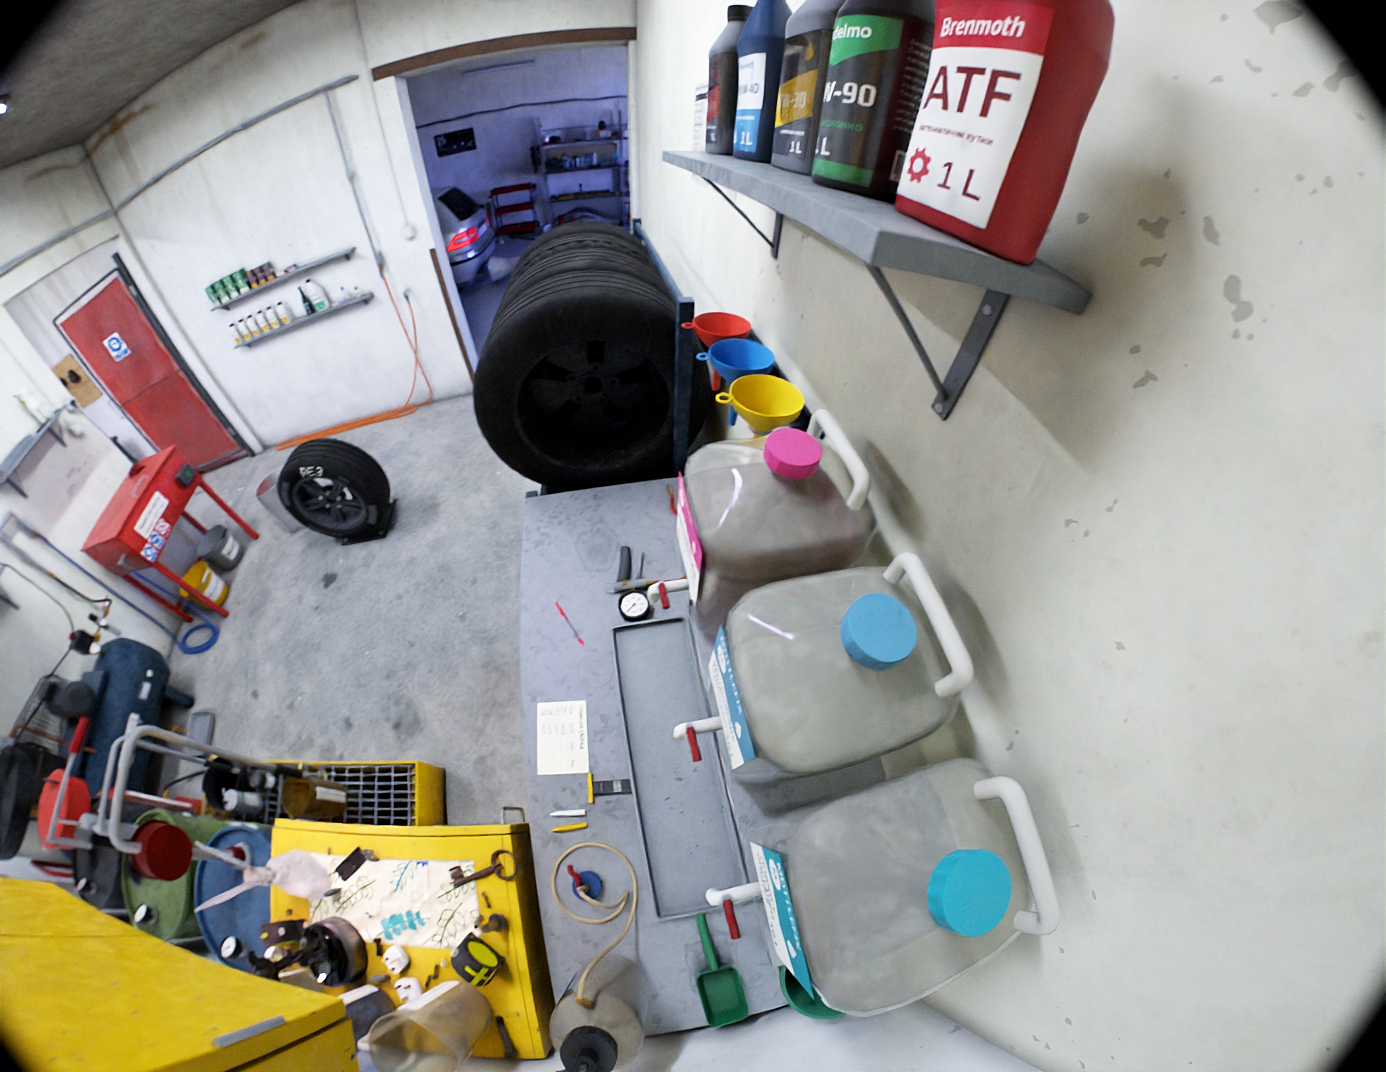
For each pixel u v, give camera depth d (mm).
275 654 1667
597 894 589
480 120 4466
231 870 531
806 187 227
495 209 5534
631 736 776
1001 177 126
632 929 567
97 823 325
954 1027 293
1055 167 111
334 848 554
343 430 2746
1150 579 176
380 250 1876
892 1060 278
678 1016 472
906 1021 350
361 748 1466
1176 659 156
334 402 2624
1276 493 89
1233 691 114
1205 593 137
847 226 169
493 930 508
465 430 2697
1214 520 128
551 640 891
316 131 1145
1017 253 154
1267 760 85
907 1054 279
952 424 350
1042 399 243
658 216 1585
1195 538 142
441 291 2239
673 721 796
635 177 1936
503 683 1702
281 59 728
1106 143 113
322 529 1922
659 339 887
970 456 335
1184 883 115
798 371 659
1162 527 164
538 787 710
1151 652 175
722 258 903
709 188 868
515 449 1067
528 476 1161
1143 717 177
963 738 376
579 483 1226
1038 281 169
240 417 2343
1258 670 100
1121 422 182
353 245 1780
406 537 2144
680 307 793
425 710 1601
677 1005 485
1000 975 259
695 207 1022
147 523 1204
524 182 5614
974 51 93
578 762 741
